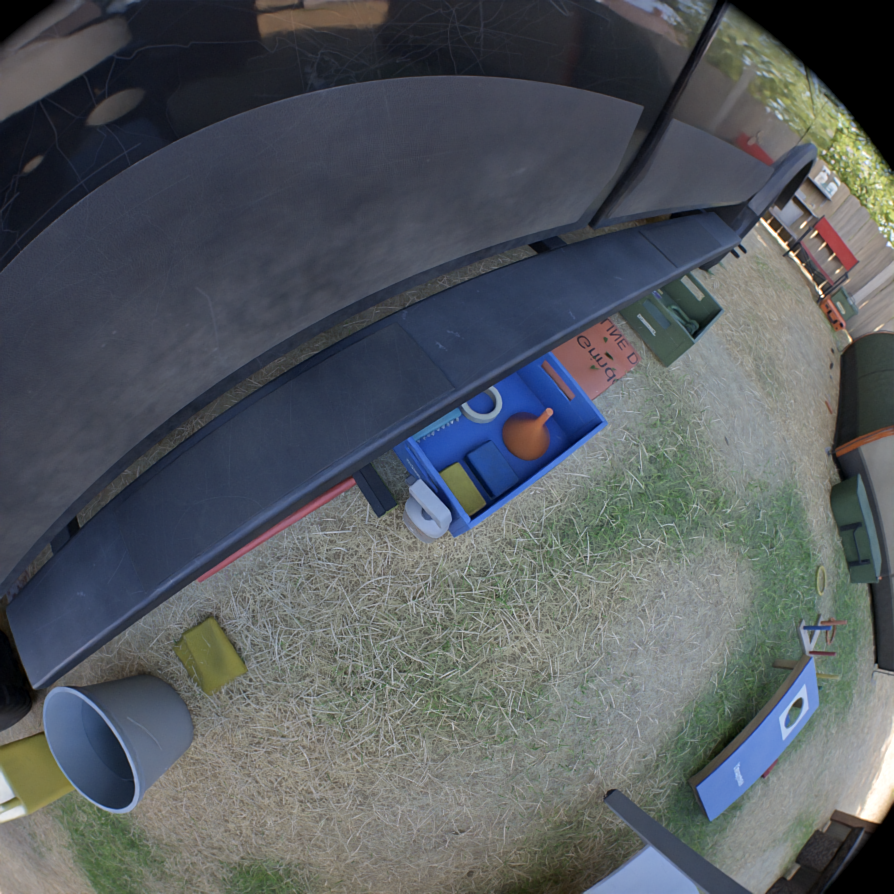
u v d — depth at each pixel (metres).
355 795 0.620
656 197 0.291
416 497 0.556
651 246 0.481
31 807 0.243
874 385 0.603
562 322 0.412
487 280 0.426
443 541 0.782
